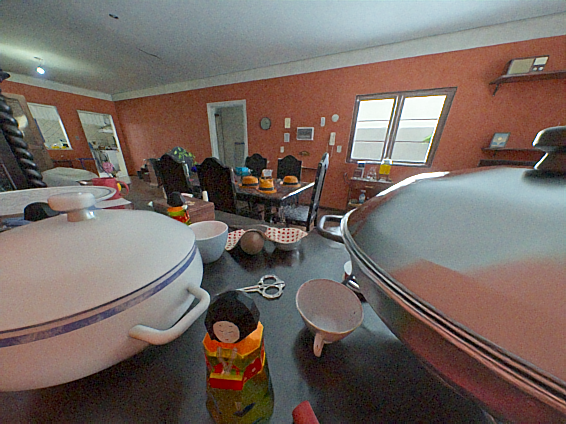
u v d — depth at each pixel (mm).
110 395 188
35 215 309
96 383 196
